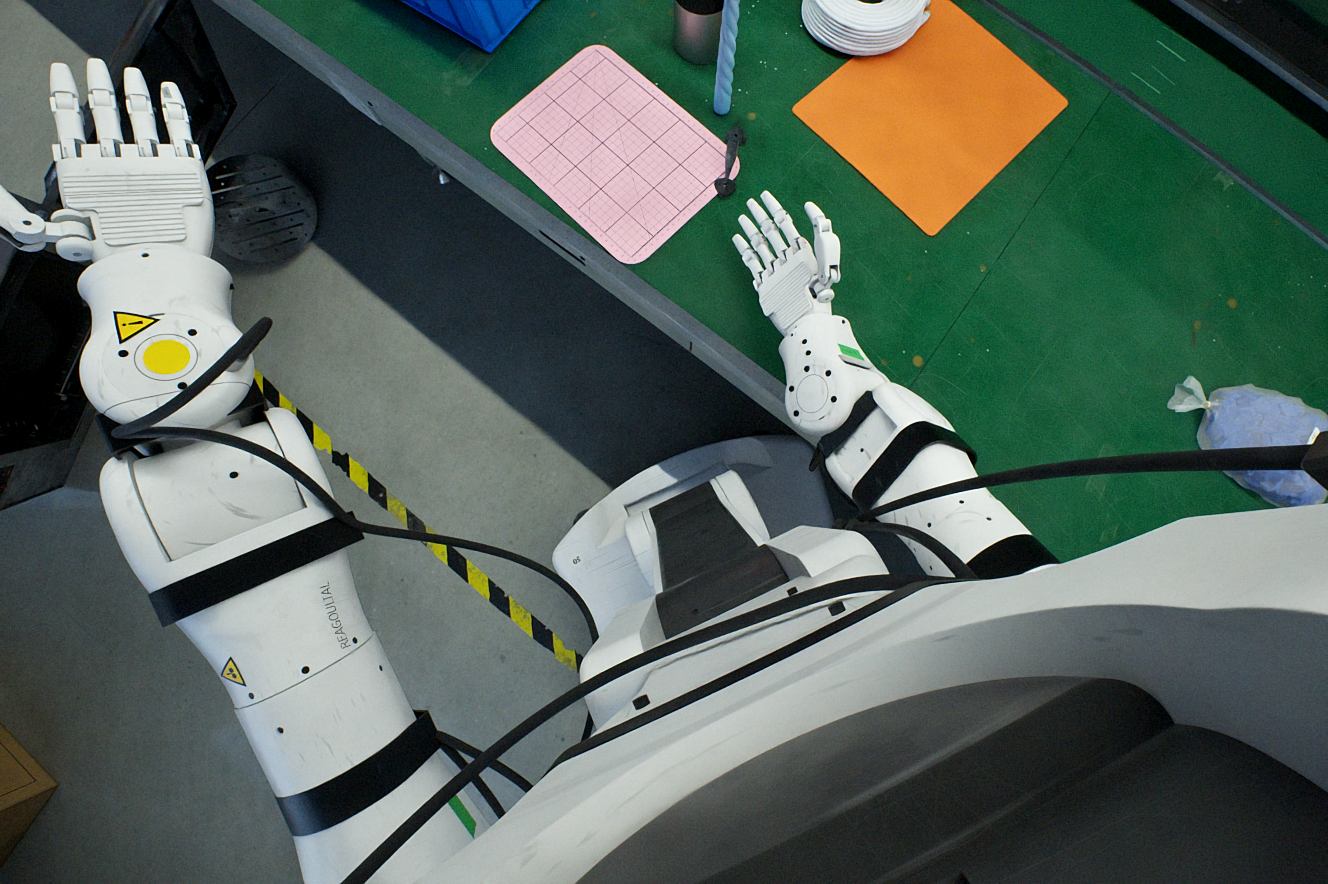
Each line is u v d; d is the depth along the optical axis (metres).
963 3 0.760
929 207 0.708
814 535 0.395
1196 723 0.074
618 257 0.697
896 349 0.682
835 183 0.715
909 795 0.078
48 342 1.302
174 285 0.280
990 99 0.733
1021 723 0.079
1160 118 0.728
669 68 0.741
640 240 0.700
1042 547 0.364
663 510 0.857
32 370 1.282
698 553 0.603
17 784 1.215
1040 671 0.098
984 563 0.362
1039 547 0.362
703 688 0.164
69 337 1.317
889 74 0.738
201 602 0.249
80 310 1.325
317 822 0.258
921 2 0.693
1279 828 0.057
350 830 0.261
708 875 0.077
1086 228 0.708
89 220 0.295
